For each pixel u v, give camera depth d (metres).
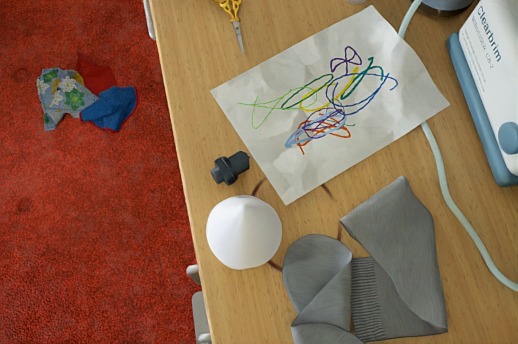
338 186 0.478
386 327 0.433
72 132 1.426
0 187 1.369
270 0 0.549
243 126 0.498
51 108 1.430
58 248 1.315
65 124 1.434
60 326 1.249
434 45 0.532
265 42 0.531
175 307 1.267
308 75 0.517
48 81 1.474
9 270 1.294
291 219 0.467
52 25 1.546
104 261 1.304
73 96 1.440
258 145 0.491
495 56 0.441
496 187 0.479
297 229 0.464
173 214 1.348
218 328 0.434
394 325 0.433
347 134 0.496
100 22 1.551
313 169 0.483
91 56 1.510
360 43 0.531
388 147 0.492
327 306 0.433
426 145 0.493
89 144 1.414
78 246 1.317
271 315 0.438
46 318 1.255
